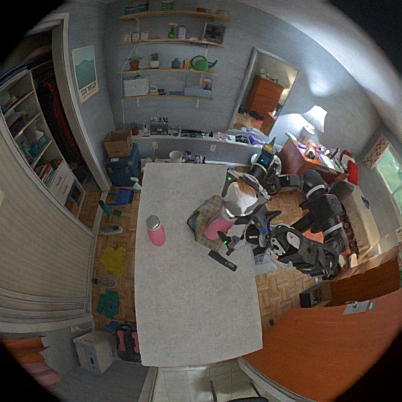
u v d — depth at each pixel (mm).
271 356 629
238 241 381
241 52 967
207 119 1762
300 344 563
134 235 1482
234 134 1984
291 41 689
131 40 721
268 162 441
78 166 1674
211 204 764
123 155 1483
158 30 710
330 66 761
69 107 709
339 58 526
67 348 383
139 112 1568
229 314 546
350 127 1519
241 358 839
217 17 550
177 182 900
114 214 1539
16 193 369
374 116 1027
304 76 1060
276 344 752
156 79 1230
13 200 345
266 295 1303
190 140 1861
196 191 883
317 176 524
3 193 263
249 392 560
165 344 435
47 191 661
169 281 602
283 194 2119
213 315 539
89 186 1546
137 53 901
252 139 1884
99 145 1342
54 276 633
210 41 793
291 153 1752
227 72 1202
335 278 1275
